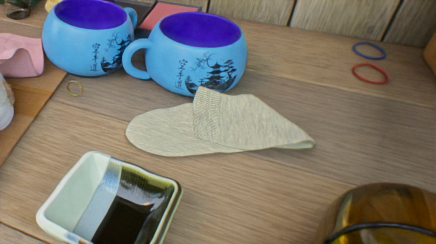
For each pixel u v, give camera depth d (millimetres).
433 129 357
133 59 470
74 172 273
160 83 400
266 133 337
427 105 388
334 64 456
